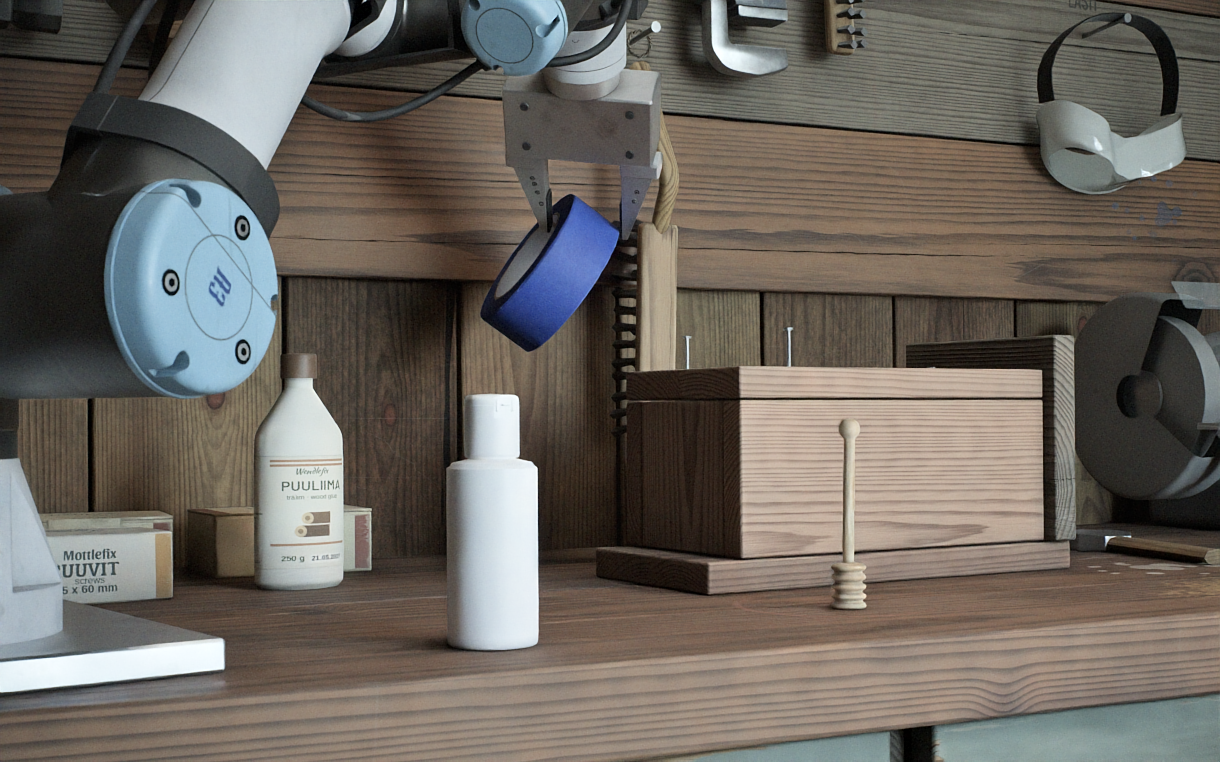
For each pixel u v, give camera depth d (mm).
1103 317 1574
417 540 1360
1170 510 1623
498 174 1374
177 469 1272
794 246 1506
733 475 1059
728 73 1425
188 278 666
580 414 1429
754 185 1487
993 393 1164
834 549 1090
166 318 654
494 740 732
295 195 1295
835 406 1092
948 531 1141
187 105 721
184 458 1275
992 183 1611
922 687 838
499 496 798
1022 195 1628
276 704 687
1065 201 1653
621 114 1151
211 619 935
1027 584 1094
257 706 684
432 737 718
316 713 695
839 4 1487
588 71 1122
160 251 651
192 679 718
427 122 1346
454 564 805
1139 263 1697
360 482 1339
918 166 1571
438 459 1369
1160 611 938
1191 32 1734
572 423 1426
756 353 1511
